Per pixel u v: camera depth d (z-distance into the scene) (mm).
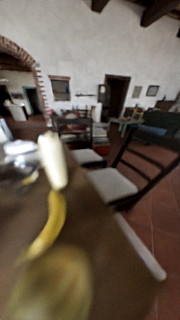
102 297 151
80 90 3809
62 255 149
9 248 200
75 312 105
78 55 3136
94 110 4093
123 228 235
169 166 504
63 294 110
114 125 4847
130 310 142
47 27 2603
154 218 911
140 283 163
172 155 2060
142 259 189
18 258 178
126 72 3858
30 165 368
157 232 812
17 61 3938
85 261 185
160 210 981
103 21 2816
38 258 146
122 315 138
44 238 192
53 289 110
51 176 294
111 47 3239
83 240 213
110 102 5357
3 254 192
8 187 257
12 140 893
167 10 2575
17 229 230
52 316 98
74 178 389
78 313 106
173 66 4232
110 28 2947
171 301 527
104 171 852
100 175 799
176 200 1088
